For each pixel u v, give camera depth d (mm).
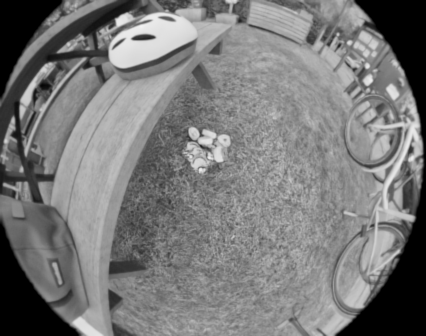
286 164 605
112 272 263
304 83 884
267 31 1668
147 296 357
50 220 78
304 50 1459
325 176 590
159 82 209
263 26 1478
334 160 610
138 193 562
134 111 185
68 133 700
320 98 842
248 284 408
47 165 583
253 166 611
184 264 455
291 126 692
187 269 446
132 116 182
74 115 768
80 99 848
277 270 426
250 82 812
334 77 1184
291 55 1144
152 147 630
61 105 881
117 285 354
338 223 466
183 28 148
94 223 124
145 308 310
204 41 287
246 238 500
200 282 417
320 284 306
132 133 171
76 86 1012
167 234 504
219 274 438
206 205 552
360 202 496
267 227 514
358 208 481
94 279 83
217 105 731
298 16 794
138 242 480
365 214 441
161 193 566
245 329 234
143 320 244
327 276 329
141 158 620
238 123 686
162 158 607
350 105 922
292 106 760
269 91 775
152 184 573
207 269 444
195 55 249
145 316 272
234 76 839
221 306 351
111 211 147
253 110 725
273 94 789
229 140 651
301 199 540
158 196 558
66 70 1026
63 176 144
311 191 560
